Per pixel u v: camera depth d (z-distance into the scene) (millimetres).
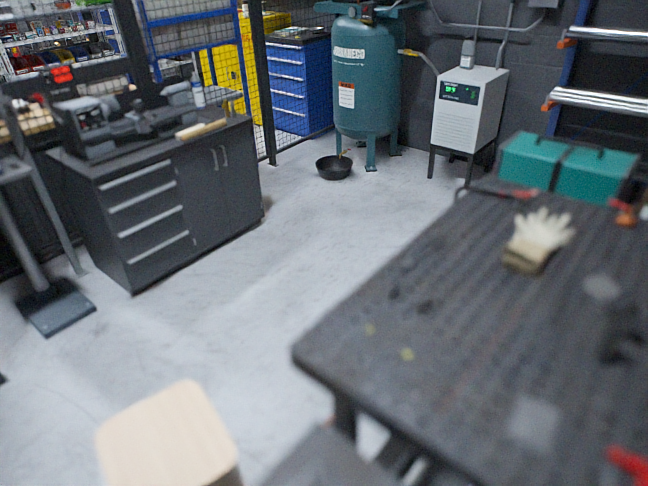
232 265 2892
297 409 1989
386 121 3761
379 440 1852
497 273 1322
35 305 2569
